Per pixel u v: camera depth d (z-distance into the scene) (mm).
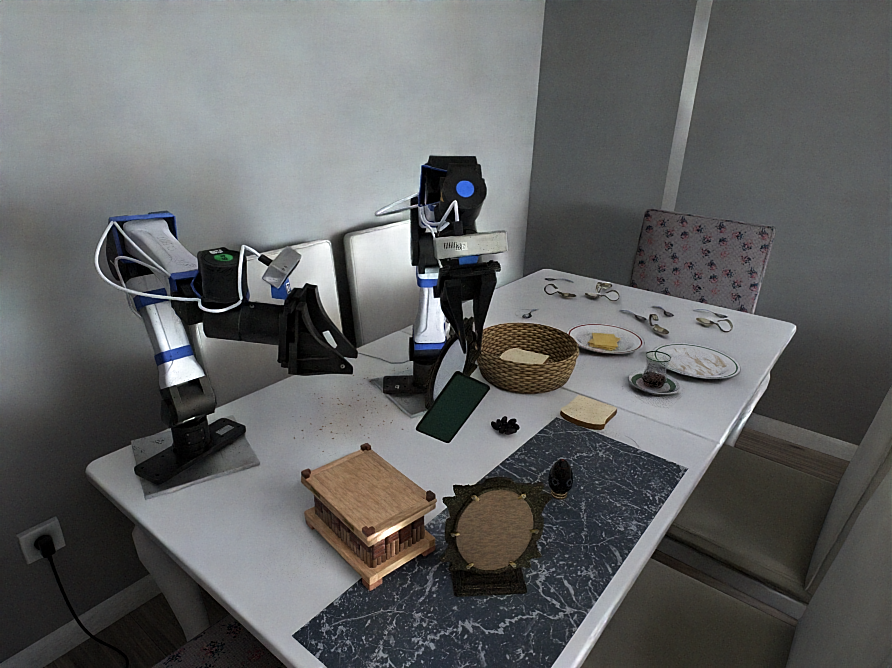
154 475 1000
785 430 2554
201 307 771
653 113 2357
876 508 901
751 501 1455
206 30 1421
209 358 1501
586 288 2053
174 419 1008
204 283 759
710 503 1446
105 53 1268
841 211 2210
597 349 1528
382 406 1269
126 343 1468
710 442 1168
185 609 1186
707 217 2213
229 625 1099
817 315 2361
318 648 722
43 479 1399
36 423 1354
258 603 784
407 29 1928
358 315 1917
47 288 1298
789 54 2170
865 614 708
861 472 1154
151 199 1423
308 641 731
